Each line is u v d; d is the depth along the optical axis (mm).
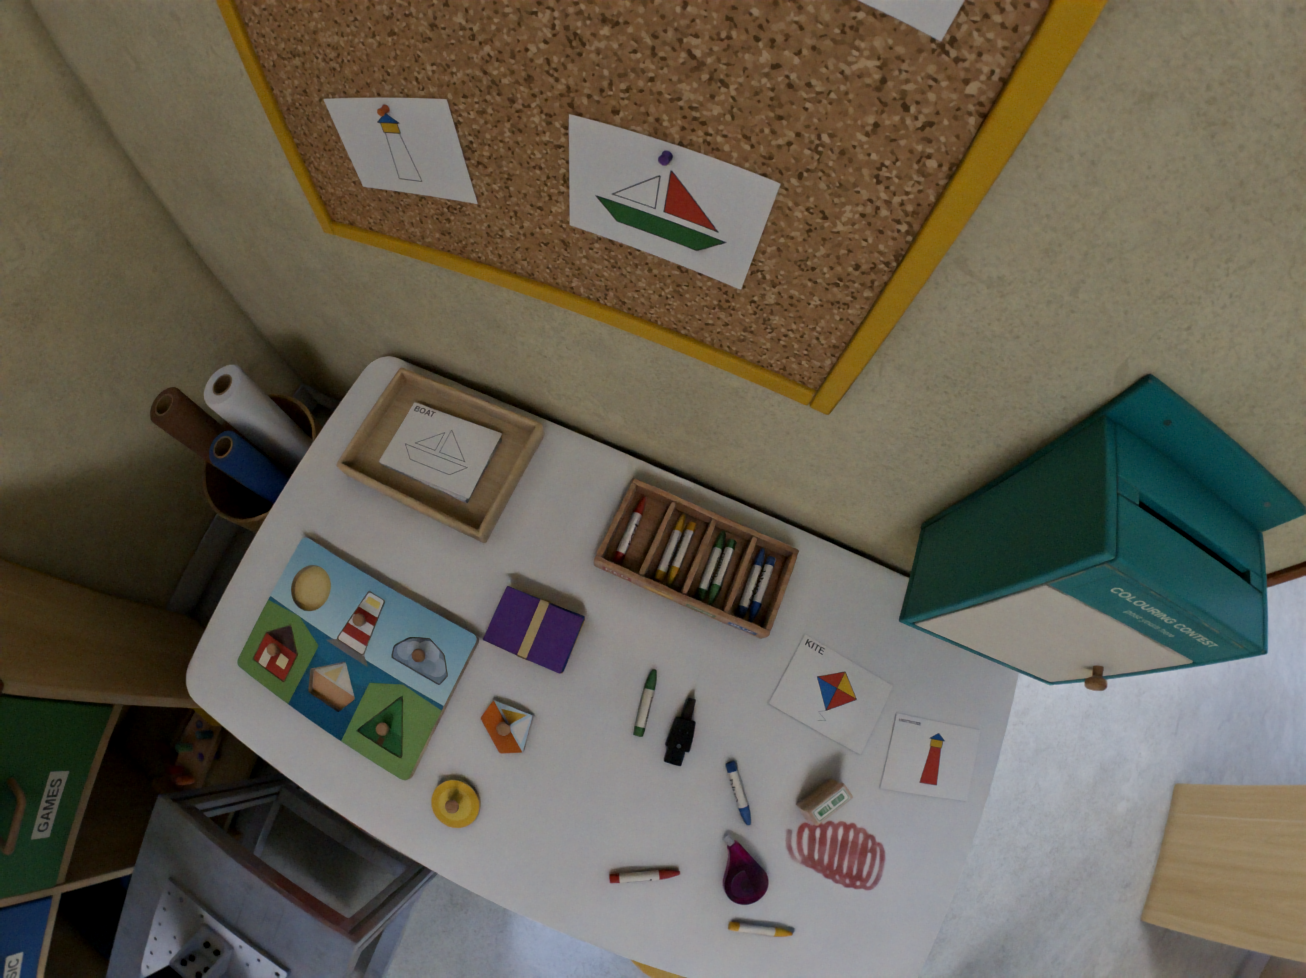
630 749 603
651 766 597
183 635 925
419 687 599
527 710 612
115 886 712
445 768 577
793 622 673
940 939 910
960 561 466
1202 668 1183
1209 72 114
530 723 599
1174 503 289
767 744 613
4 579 492
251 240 651
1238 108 116
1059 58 148
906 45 186
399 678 600
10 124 320
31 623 472
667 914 527
